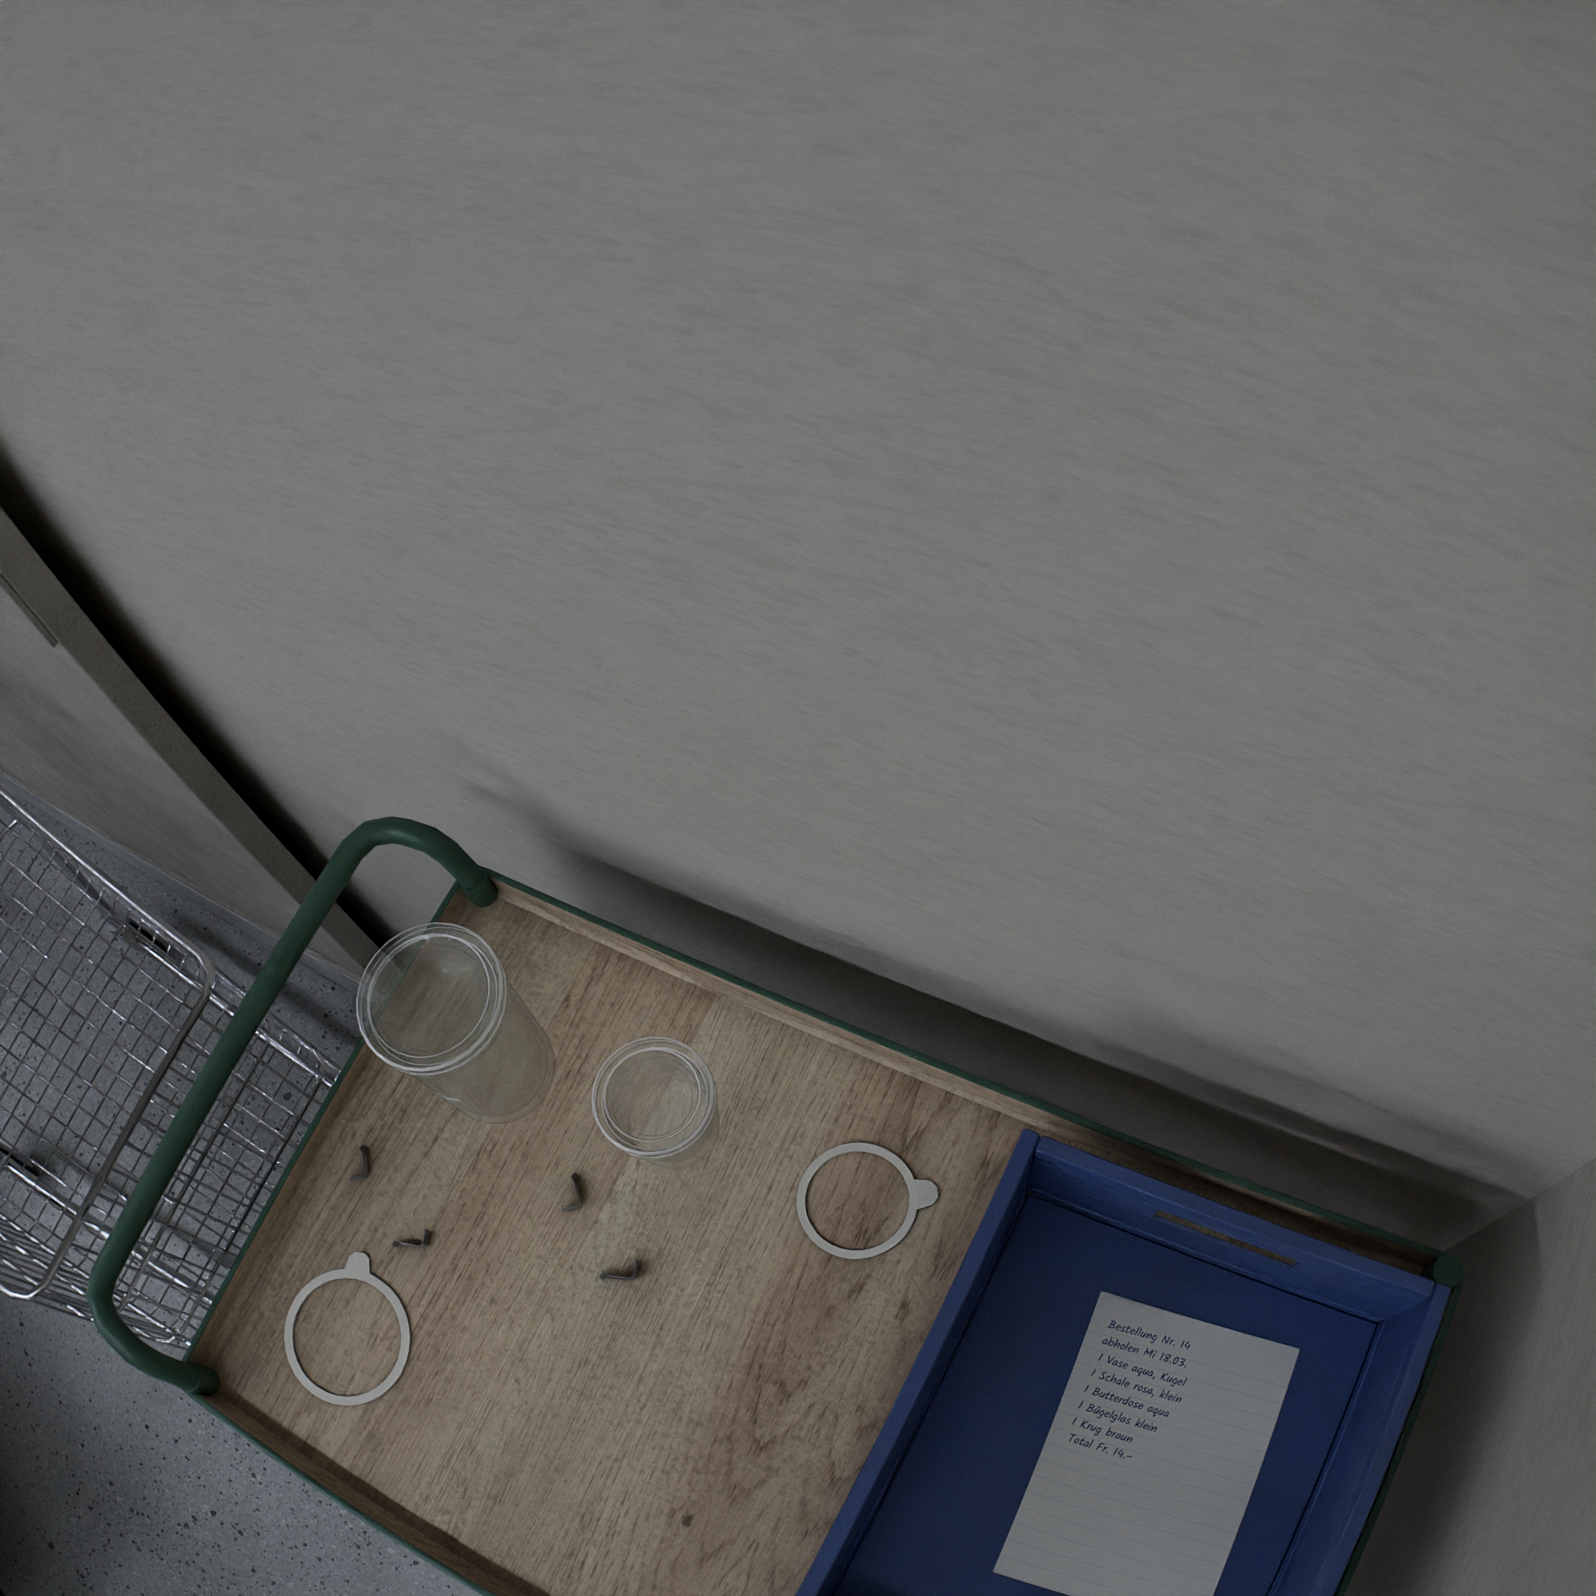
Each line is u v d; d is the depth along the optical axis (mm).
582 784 986
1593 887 525
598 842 1083
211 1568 1568
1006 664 607
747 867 976
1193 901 713
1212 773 602
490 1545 810
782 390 512
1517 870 545
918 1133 933
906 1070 957
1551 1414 623
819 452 536
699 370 523
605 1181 939
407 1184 950
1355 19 272
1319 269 349
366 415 667
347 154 486
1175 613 519
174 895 2141
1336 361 375
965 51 339
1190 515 468
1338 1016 748
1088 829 701
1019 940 865
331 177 503
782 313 473
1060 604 550
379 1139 970
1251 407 409
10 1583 1547
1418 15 262
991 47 334
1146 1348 826
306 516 808
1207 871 679
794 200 421
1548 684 442
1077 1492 783
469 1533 815
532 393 587
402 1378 875
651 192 444
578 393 572
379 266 547
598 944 1033
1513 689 455
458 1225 931
